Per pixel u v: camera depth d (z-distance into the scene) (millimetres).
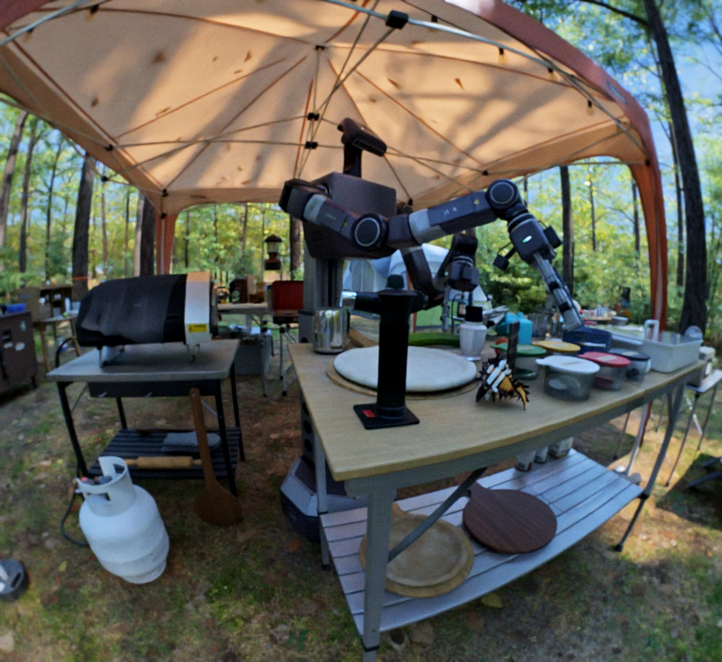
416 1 722
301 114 2327
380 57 1644
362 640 471
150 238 6960
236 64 1446
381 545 390
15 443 1224
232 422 2162
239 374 3279
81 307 884
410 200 3752
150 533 756
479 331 699
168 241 3010
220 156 2569
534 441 406
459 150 2290
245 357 3258
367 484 328
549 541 706
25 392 2014
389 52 1573
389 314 380
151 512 801
